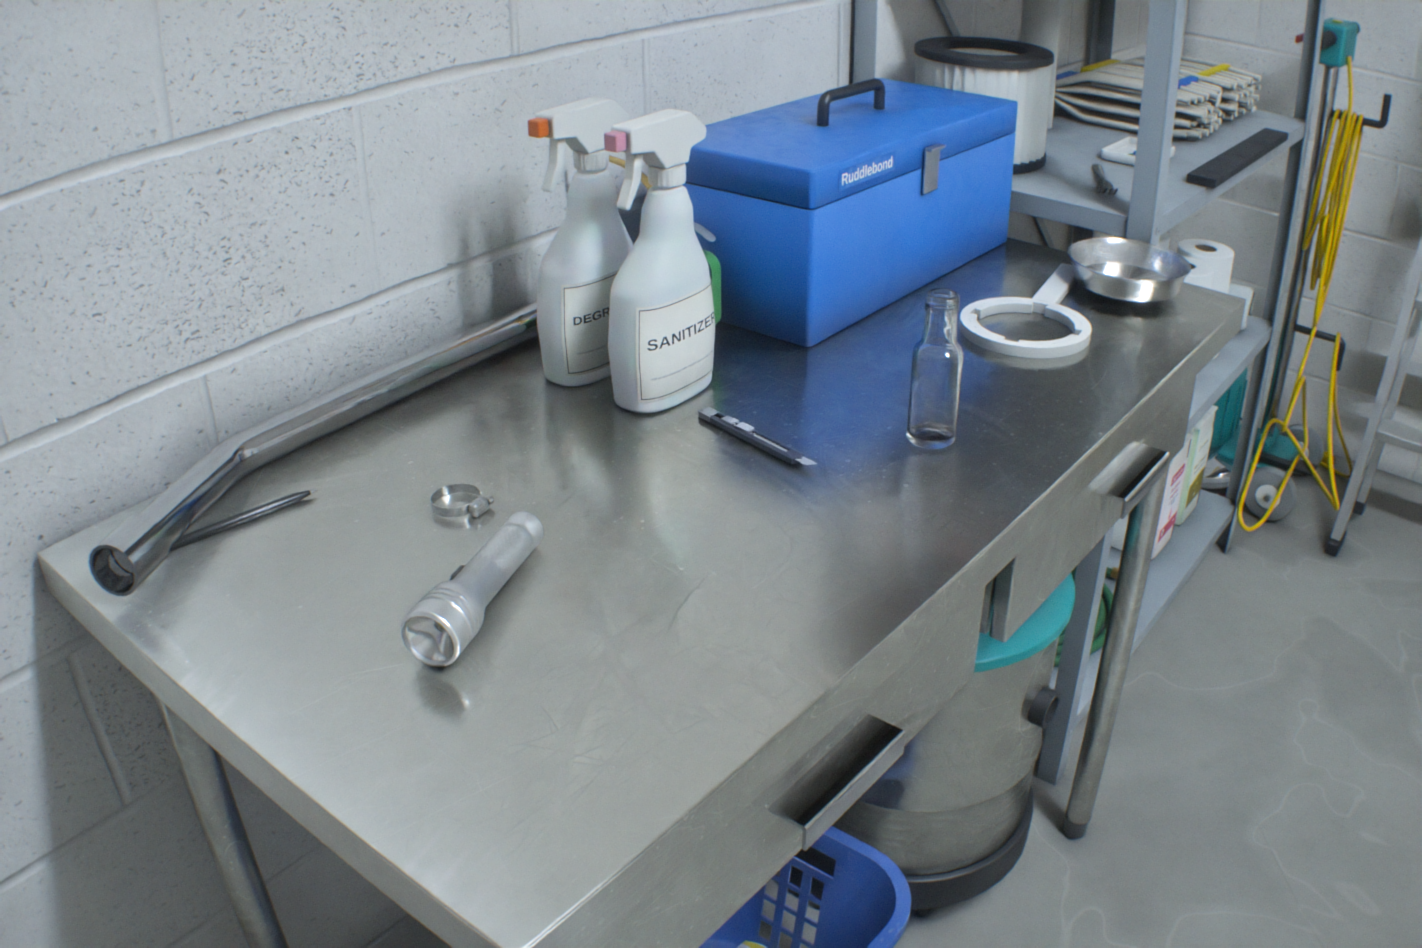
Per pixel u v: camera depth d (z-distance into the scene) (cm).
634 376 110.9
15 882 98.3
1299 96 208.5
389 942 144.9
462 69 114.4
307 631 83.6
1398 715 204.1
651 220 107.7
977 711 147.3
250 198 100.4
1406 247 260.9
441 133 115.1
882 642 83.1
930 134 132.9
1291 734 201.7
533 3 118.6
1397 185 256.7
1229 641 226.4
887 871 144.2
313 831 71.4
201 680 78.5
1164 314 135.8
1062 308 133.6
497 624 84.7
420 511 98.1
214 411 104.2
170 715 99.2
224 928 121.7
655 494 100.4
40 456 91.1
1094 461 109.1
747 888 85.2
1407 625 228.3
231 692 77.4
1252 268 289.4
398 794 69.7
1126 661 165.0
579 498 99.9
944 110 142.1
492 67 117.3
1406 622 229.2
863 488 101.2
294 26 98.0
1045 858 179.5
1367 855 174.5
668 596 87.7
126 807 107.4
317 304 109.9
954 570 90.6
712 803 70.9
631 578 89.8
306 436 106.3
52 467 92.3
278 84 98.8
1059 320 133.1
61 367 90.5
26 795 97.6
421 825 67.5
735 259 127.7
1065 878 175.6
